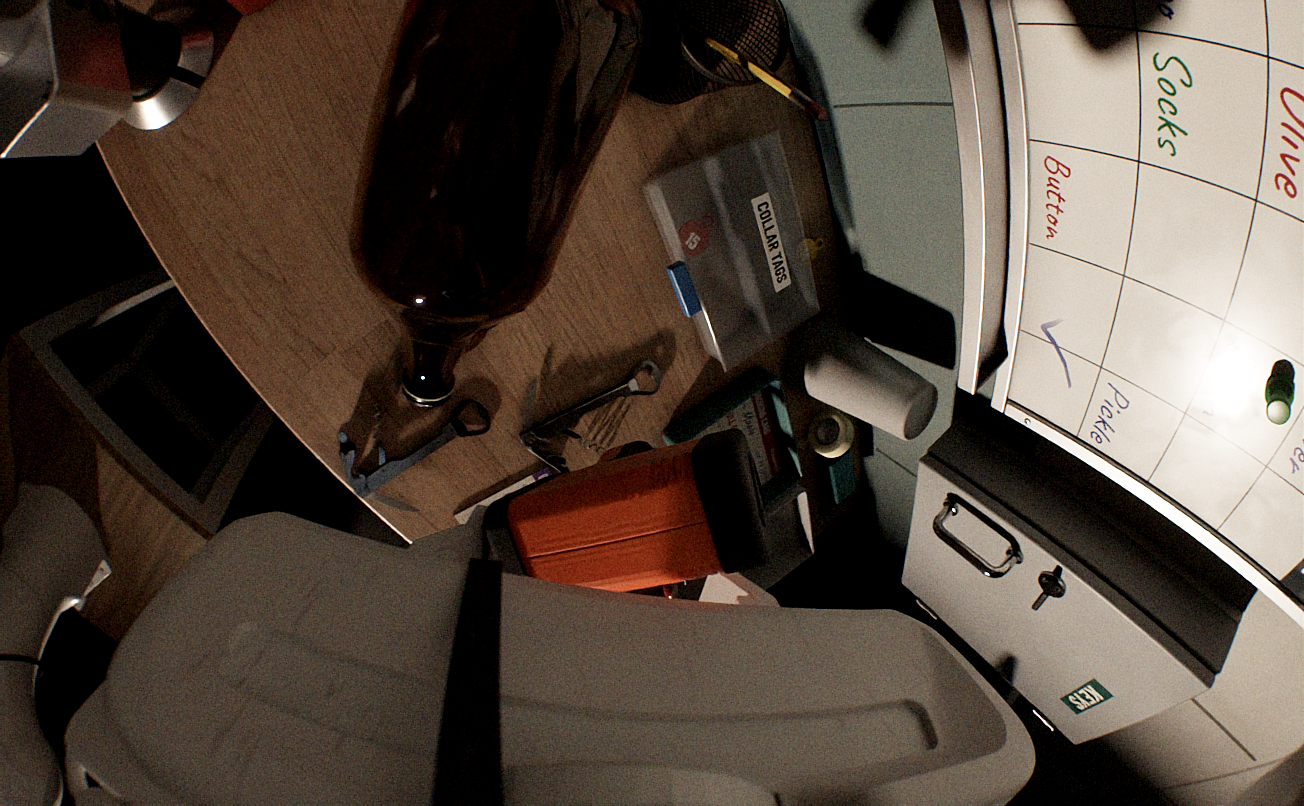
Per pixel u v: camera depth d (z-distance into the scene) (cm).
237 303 20.5
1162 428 17.4
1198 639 14.2
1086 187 15.8
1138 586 20.0
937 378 39.9
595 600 9.6
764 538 10.6
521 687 6.7
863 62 24.9
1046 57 12.9
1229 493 12.9
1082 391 23.2
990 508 31.4
